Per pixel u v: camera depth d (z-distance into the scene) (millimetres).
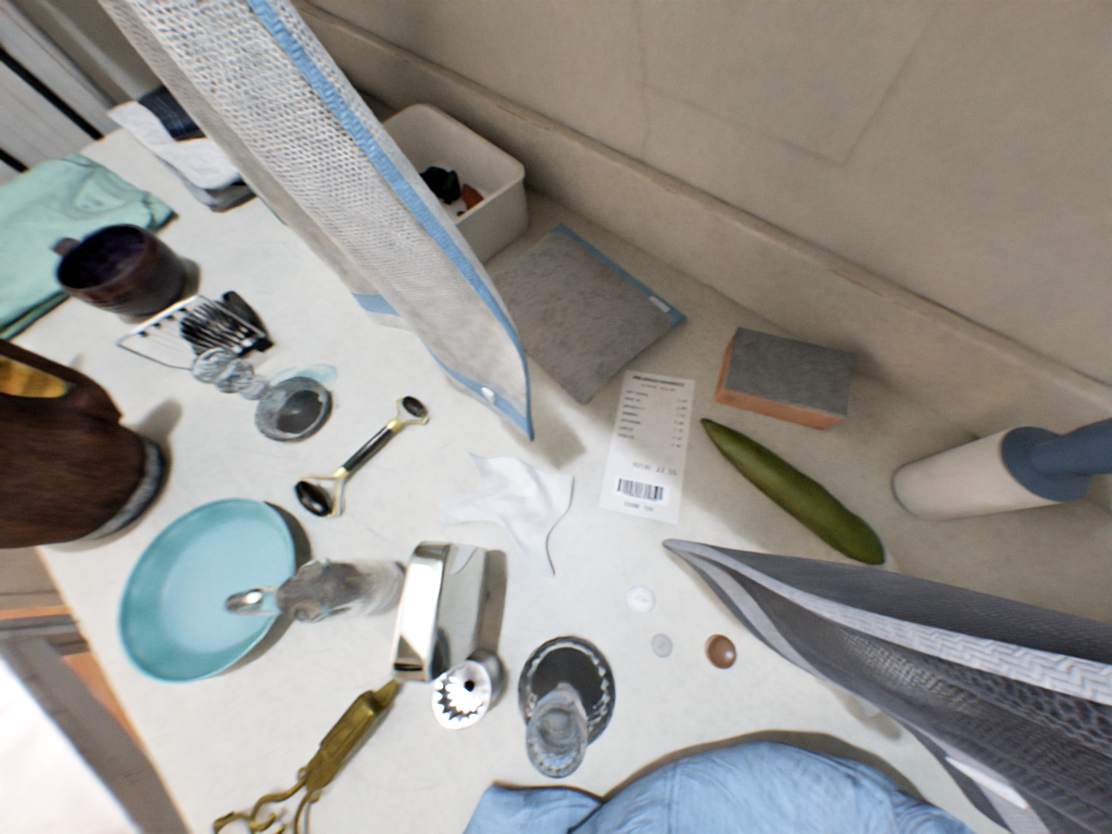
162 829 386
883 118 257
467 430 395
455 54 463
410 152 516
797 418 366
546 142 444
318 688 316
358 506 371
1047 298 269
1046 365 289
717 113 321
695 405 390
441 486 374
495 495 364
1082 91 199
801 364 357
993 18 201
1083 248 240
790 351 363
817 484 326
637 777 282
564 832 262
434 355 224
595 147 412
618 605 326
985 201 254
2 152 667
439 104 521
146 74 756
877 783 214
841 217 317
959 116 234
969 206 261
